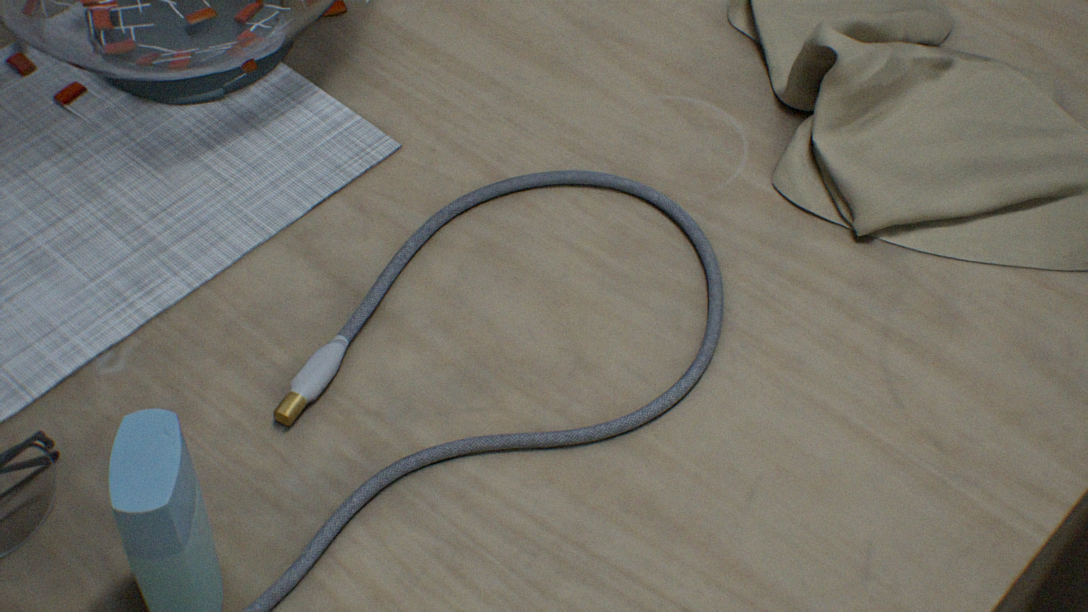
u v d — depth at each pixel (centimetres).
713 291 75.0
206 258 77.1
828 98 79.2
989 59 84.5
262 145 82.2
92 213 79.2
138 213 79.1
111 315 74.9
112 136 82.7
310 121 83.3
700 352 72.6
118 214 79.1
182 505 58.4
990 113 82.2
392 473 68.5
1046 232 77.9
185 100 84.0
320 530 66.7
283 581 65.1
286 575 65.3
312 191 80.0
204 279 76.3
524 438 69.6
